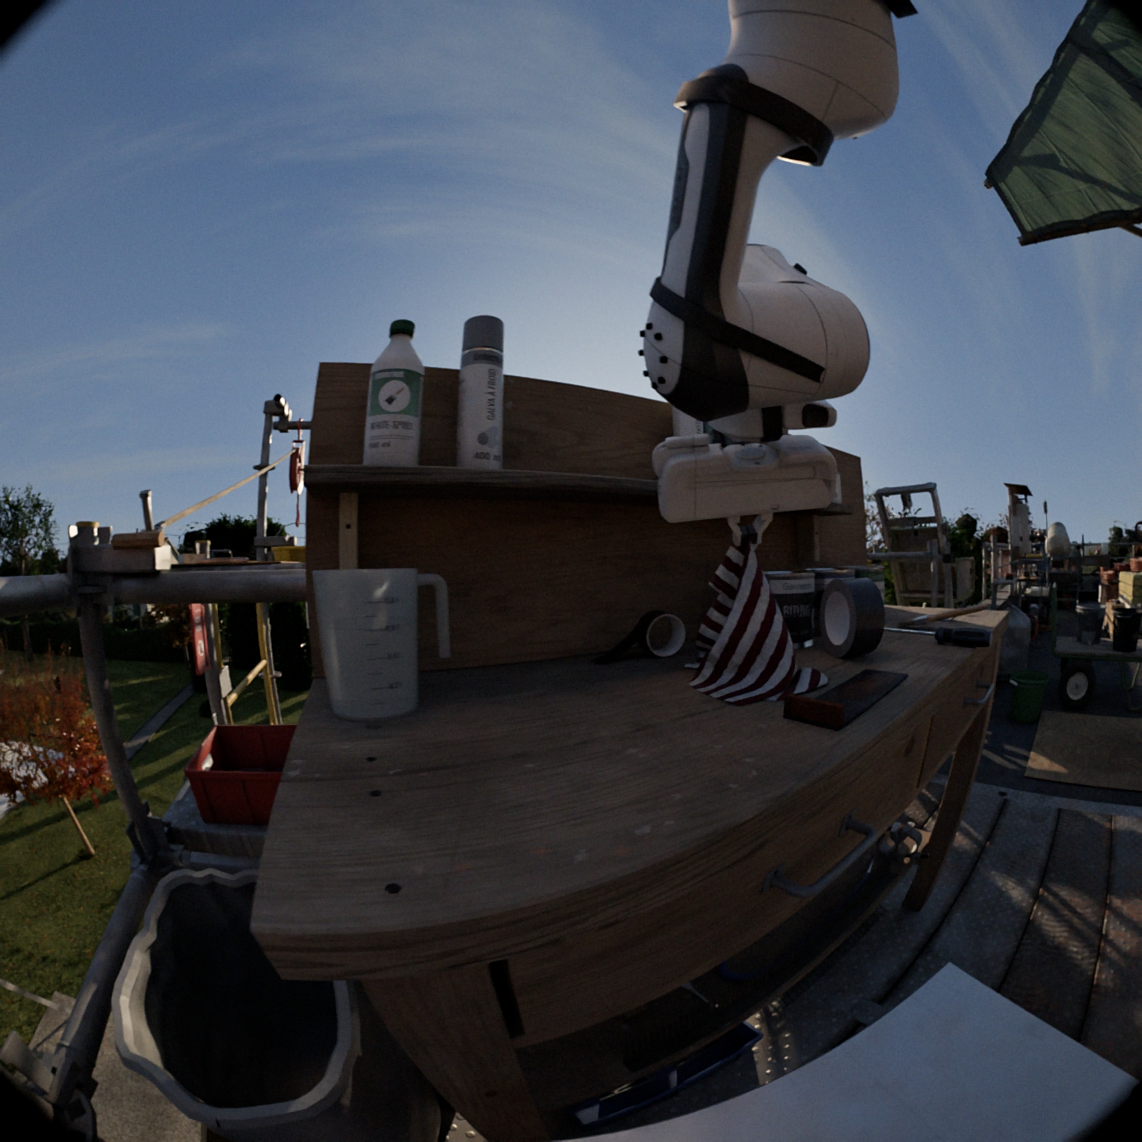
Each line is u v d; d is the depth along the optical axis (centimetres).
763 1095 8.6
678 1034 37.7
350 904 13.3
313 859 15.9
